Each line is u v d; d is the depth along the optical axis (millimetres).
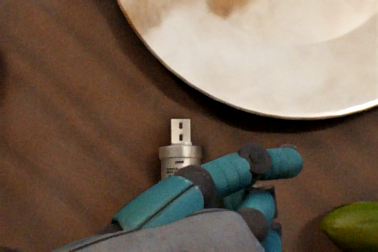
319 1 406
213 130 396
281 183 394
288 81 388
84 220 381
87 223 381
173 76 399
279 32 401
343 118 404
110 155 388
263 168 229
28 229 377
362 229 353
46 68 394
